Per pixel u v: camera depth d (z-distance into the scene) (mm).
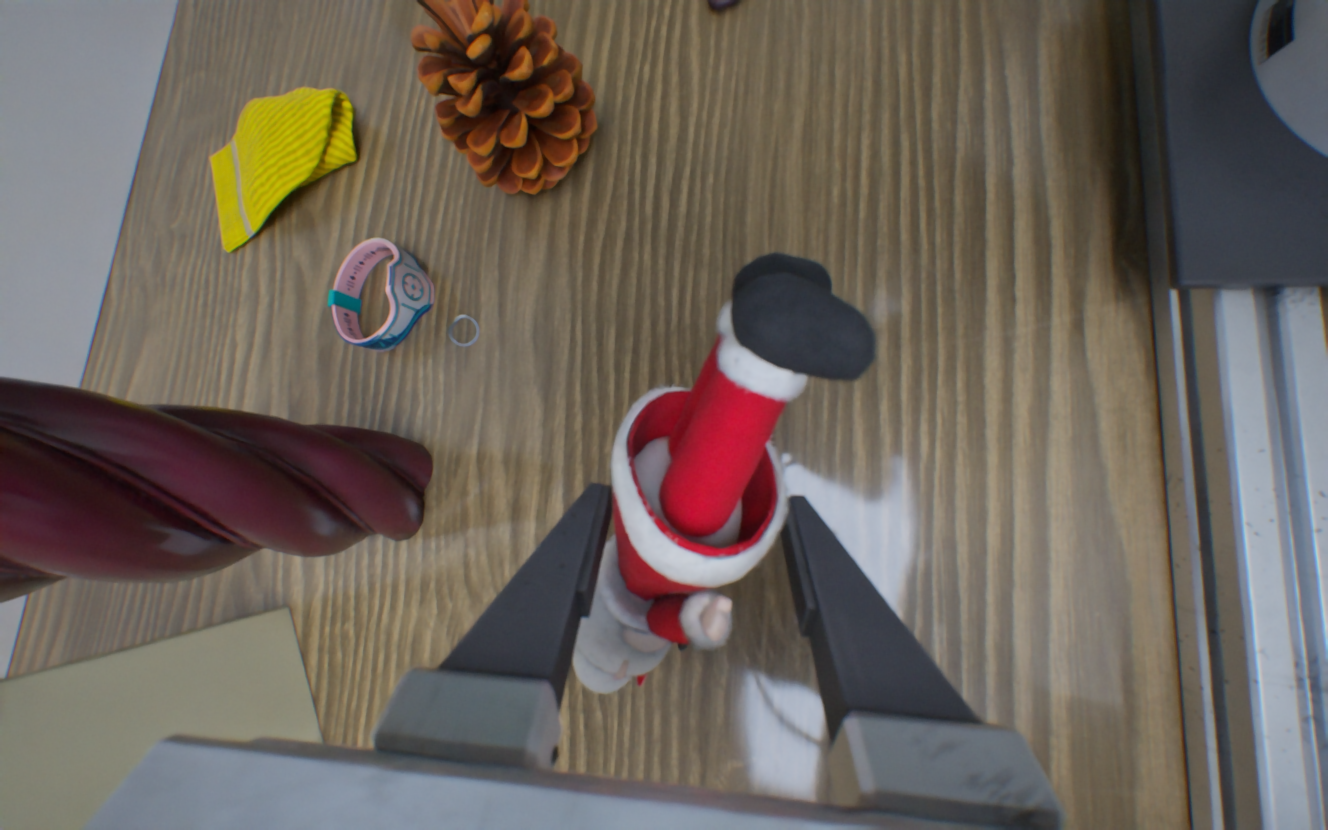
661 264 262
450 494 273
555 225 284
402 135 328
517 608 88
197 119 391
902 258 230
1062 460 200
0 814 165
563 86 235
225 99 385
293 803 52
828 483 222
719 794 63
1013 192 222
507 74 217
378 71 344
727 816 51
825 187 245
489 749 67
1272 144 169
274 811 52
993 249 220
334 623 280
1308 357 161
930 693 74
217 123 383
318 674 277
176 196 382
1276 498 159
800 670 213
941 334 220
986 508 204
